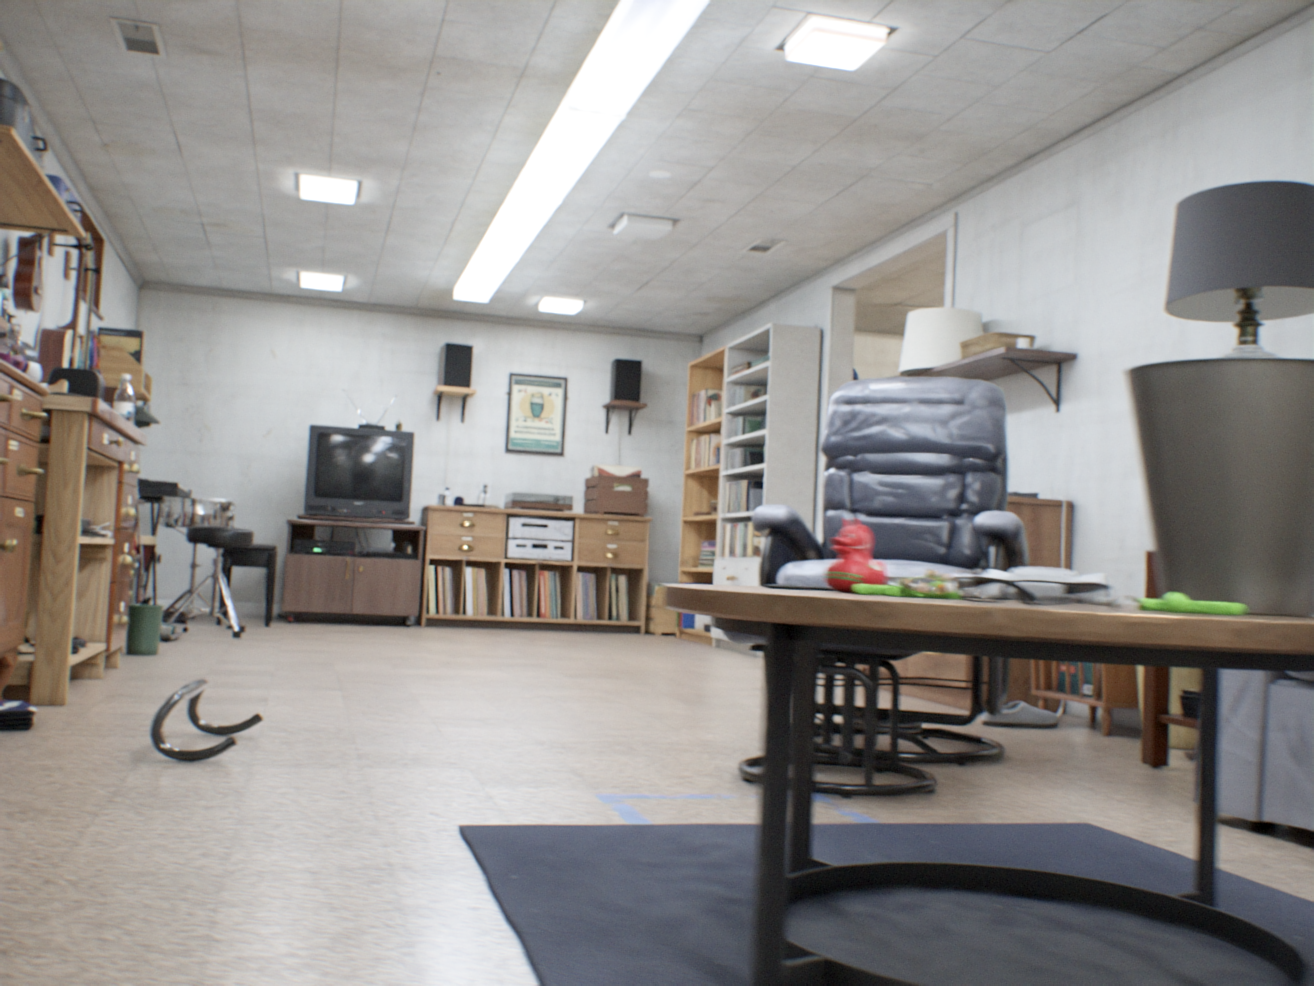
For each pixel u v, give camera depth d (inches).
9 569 129.17
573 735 137.55
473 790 102.12
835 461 153.68
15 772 100.97
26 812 86.48
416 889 71.05
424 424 354.04
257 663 205.99
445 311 355.52
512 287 321.40
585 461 365.27
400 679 190.51
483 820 90.60
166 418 336.91
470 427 357.26
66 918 62.75
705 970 58.37
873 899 72.73
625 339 369.85
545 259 289.98
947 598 60.77
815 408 284.73
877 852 85.21
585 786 106.39
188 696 113.91
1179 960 63.85
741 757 127.28
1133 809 108.48
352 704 156.25
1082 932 68.06
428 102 193.64
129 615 211.37
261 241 285.78
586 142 199.78
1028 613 47.32
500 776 109.32
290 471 344.36
